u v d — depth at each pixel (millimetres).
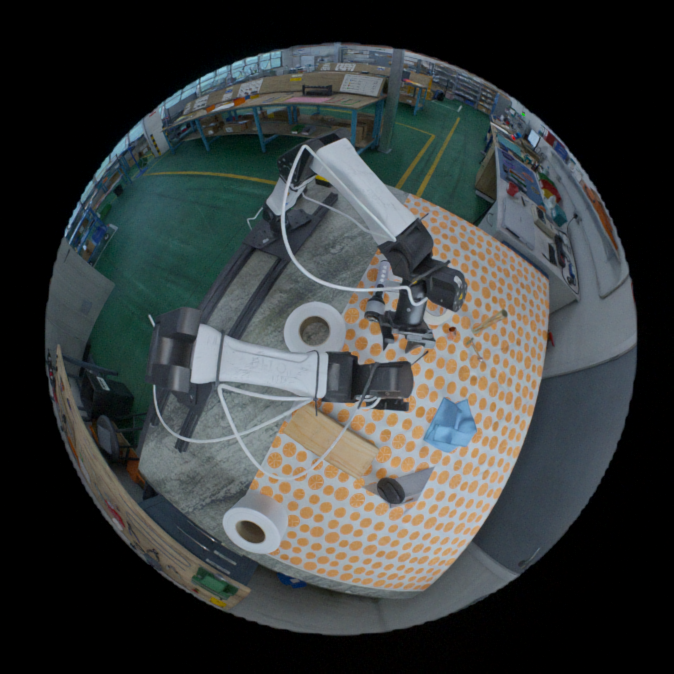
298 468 539
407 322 423
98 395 930
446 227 744
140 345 1498
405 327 419
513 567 329
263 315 644
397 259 343
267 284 636
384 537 483
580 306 865
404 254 331
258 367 259
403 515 503
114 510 365
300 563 450
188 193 1969
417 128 2436
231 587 355
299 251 700
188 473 515
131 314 1571
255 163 2067
